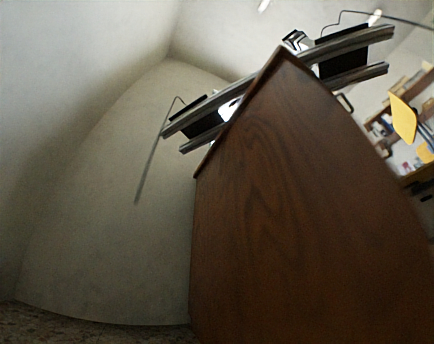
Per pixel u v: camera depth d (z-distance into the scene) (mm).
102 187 553
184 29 1383
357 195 110
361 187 108
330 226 128
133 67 883
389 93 347
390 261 66
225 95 411
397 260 61
